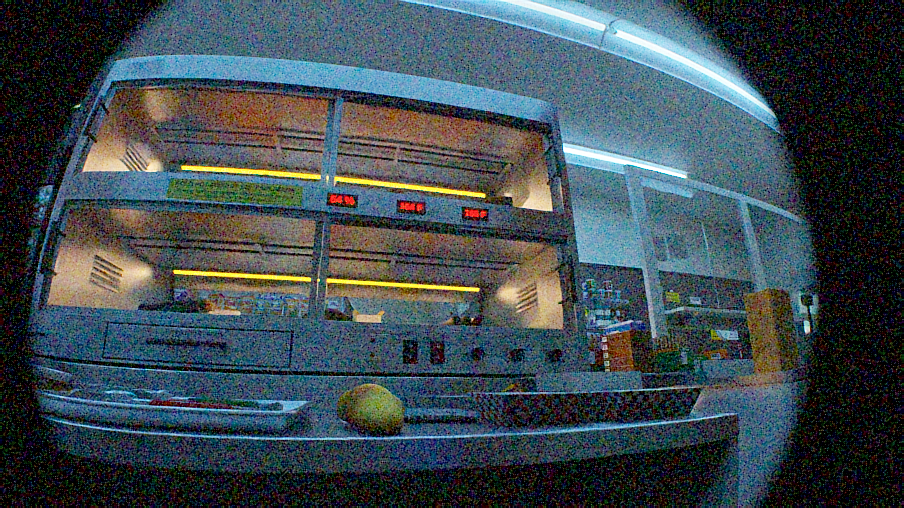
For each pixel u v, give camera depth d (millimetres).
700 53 2278
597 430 403
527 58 2561
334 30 2334
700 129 3149
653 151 3572
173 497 697
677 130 3210
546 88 2848
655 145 3471
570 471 829
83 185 669
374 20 2267
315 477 772
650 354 1465
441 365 739
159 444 309
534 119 959
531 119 957
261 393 656
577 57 2514
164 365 630
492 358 766
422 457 357
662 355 1562
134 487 682
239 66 815
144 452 304
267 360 671
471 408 730
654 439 415
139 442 305
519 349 757
